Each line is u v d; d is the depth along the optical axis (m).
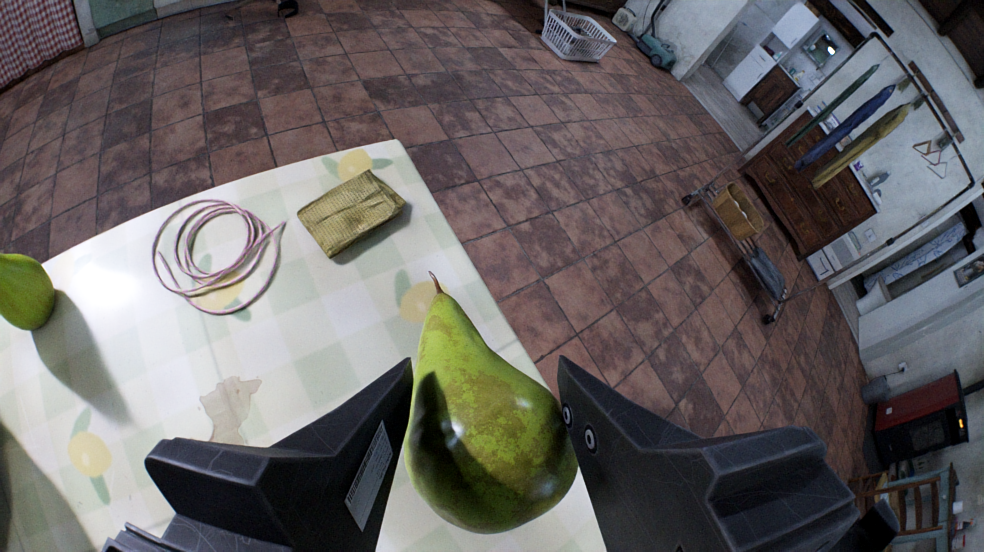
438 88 1.693
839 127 1.274
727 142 3.116
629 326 1.475
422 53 1.793
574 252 1.536
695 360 1.551
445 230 0.393
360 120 1.405
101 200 0.783
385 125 1.450
